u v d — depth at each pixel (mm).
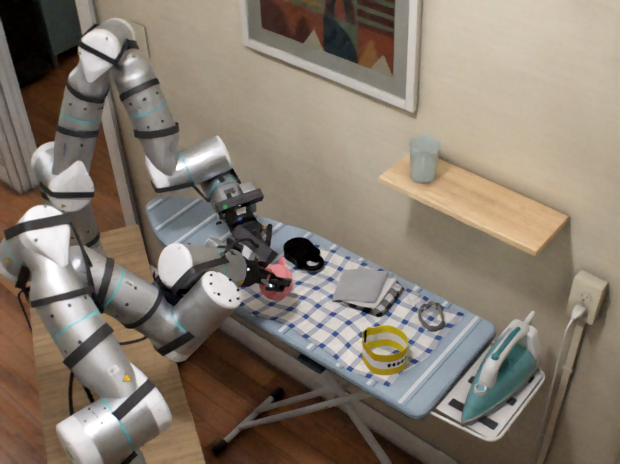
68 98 1975
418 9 1737
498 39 1660
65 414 2005
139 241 2499
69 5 4793
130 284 1684
